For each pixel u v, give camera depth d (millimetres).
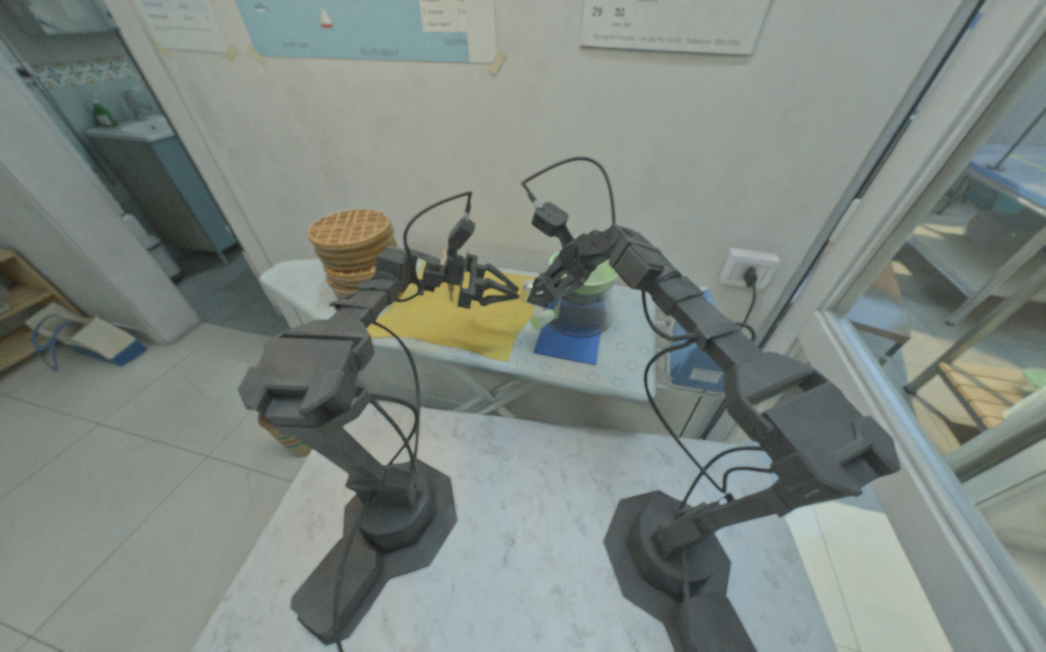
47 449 1523
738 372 354
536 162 847
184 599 1148
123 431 1589
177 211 2295
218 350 1959
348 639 549
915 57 586
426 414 848
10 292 1847
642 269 436
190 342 2002
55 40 1901
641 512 629
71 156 1510
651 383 716
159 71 928
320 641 540
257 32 816
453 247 620
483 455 773
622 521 669
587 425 1480
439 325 836
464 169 903
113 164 2169
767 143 711
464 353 771
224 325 2108
